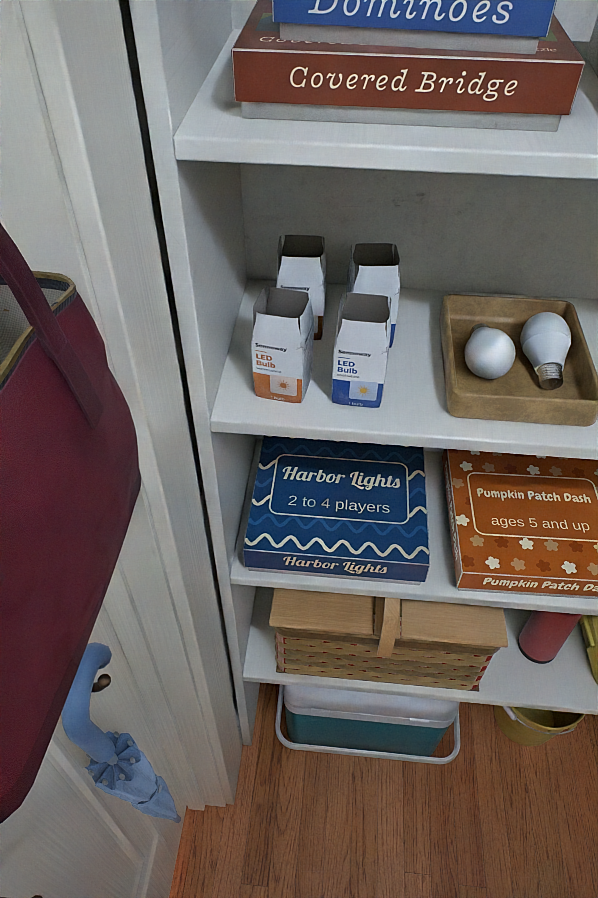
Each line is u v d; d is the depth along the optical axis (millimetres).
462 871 1385
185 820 1448
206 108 562
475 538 983
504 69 497
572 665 1283
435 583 996
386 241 895
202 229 652
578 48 683
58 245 452
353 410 767
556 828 1442
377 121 538
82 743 568
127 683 933
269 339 712
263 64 510
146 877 1154
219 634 1081
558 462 1090
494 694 1243
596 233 859
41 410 353
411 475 1059
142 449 609
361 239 897
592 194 822
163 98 504
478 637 1109
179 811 1375
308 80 516
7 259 322
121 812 989
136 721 995
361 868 1388
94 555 414
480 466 1083
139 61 487
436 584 995
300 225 890
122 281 492
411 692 1245
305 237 810
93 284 480
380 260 817
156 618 839
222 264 768
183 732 1138
